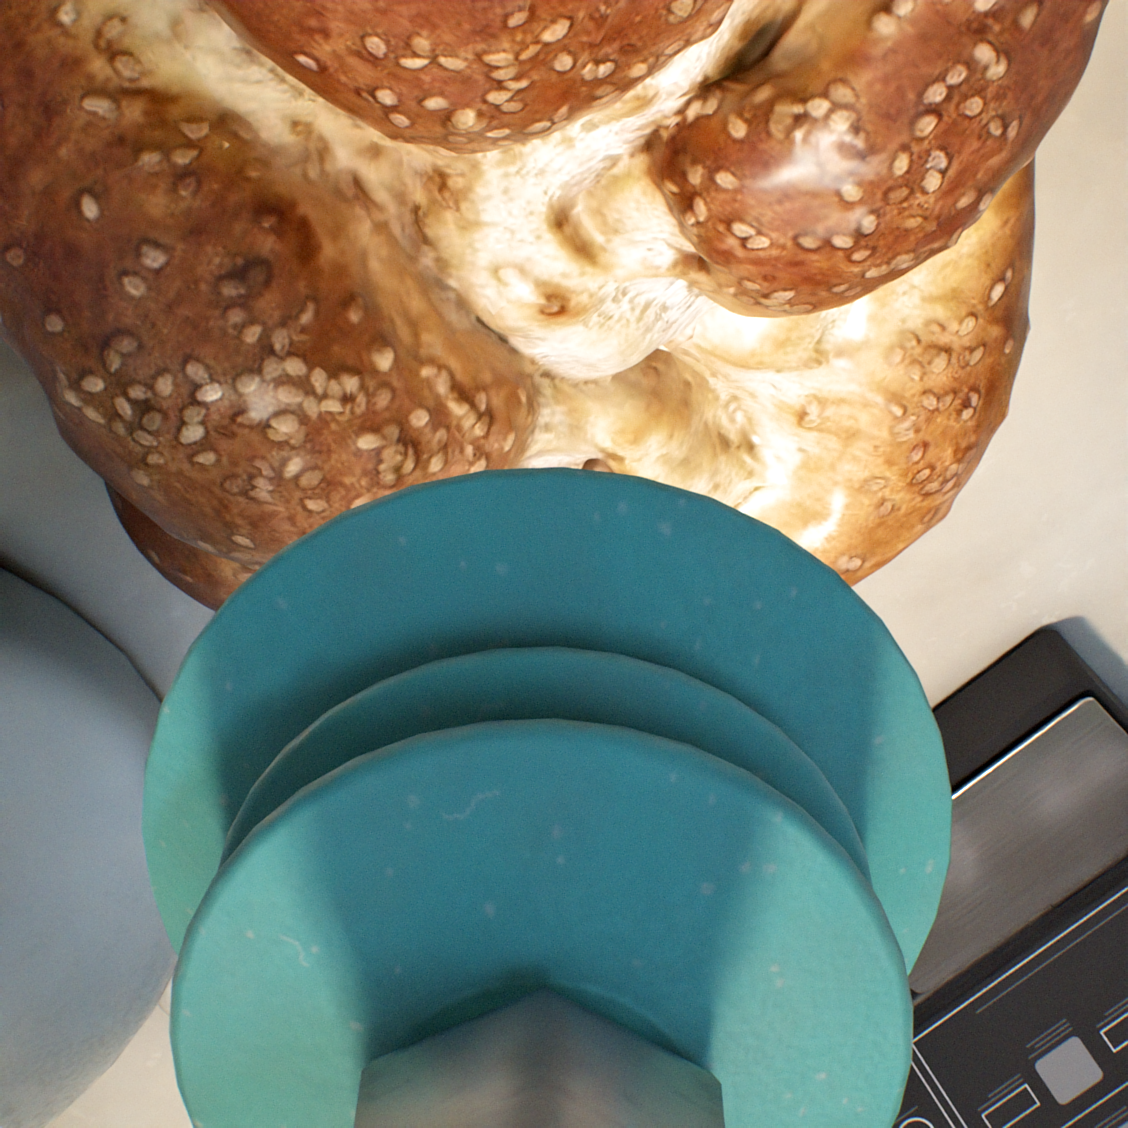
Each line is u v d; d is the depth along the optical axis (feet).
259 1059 0.249
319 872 0.240
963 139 0.734
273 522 0.775
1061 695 1.379
